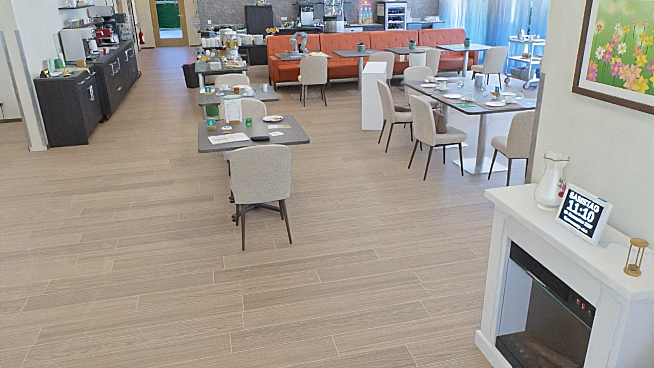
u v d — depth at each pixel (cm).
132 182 530.4
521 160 571.2
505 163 562.8
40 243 406.0
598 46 205.5
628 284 168.9
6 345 289.5
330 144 643.3
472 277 346.6
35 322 309.1
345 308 316.2
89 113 687.8
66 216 453.7
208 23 1290.4
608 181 209.7
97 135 705.1
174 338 292.4
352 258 373.9
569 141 230.2
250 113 506.6
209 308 319.1
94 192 506.3
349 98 902.1
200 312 315.3
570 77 225.1
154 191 505.6
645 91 185.6
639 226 196.5
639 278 172.2
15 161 604.0
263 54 1294.4
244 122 460.6
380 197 480.0
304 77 830.4
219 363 272.2
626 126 197.4
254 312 314.2
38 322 309.1
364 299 324.9
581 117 221.0
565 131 232.1
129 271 362.9
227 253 384.7
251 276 353.4
